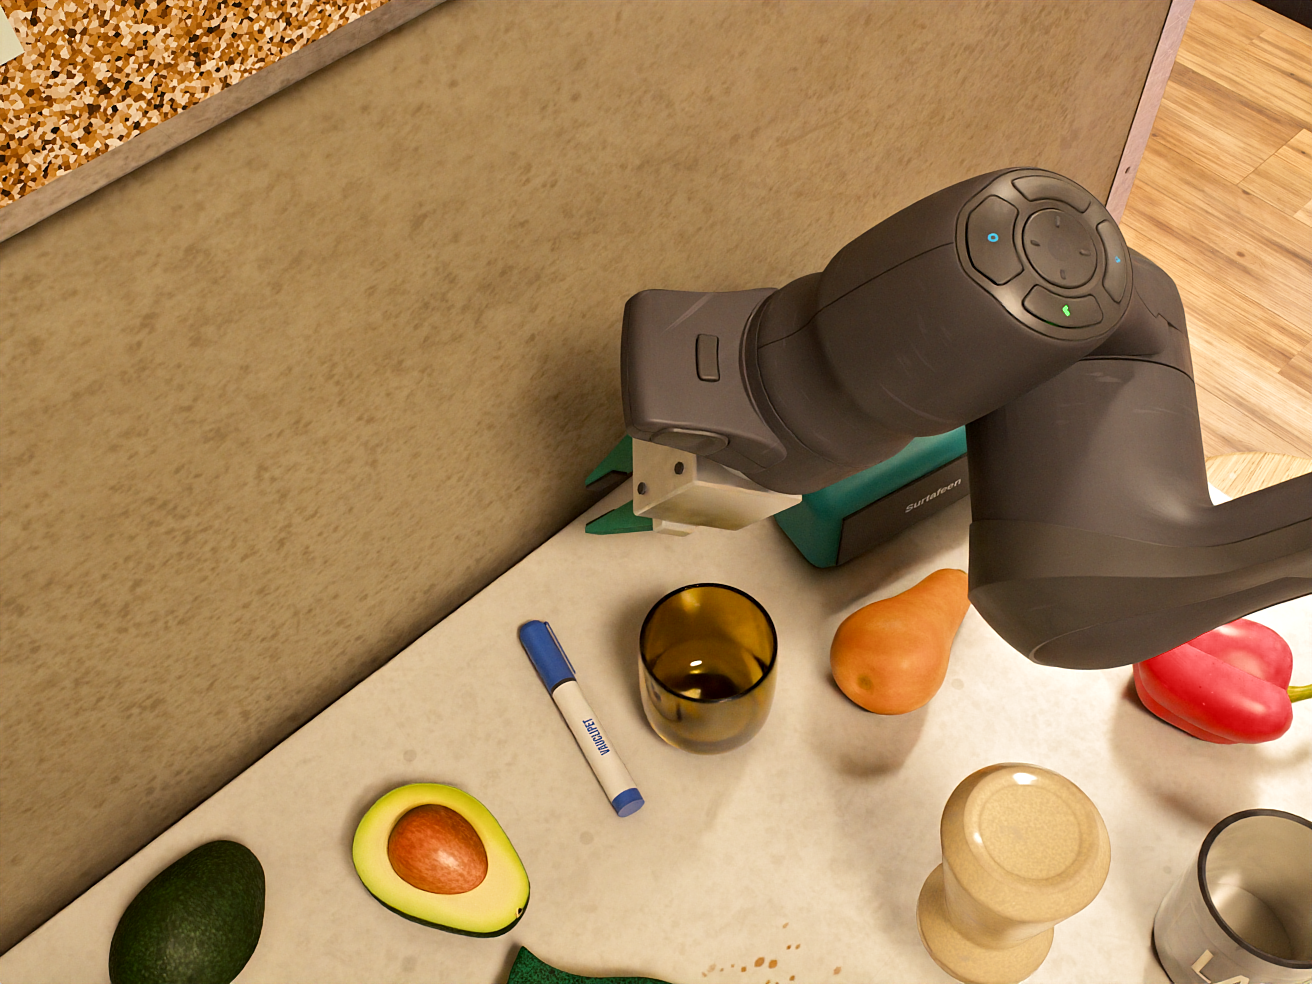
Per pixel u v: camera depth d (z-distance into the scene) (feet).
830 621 2.878
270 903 2.556
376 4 1.769
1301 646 2.819
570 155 2.335
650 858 2.589
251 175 1.885
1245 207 7.030
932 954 2.281
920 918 2.303
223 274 1.955
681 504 2.212
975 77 3.188
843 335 1.778
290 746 2.739
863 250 1.775
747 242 2.913
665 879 2.565
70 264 1.766
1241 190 7.103
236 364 2.079
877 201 3.215
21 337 1.781
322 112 1.906
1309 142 7.304
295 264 2.041
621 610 2.904
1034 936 2.131
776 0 2.480
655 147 2.489
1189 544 1.733
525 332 2.548
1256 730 2.521
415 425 2.482
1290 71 7.645
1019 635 1.858
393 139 2.029
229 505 2.259
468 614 2.907
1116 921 2.501
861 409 1.821
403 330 2.302
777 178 2.844
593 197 2.449
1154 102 4.053
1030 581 1.790
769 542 2.995
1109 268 1.673
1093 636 1.795
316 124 1.911
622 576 2.953
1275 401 6.294
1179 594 1.738
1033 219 1.654
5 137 1.522
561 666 2.766
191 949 2.322
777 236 2.987
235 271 1.968
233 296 1.993
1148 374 1.840
